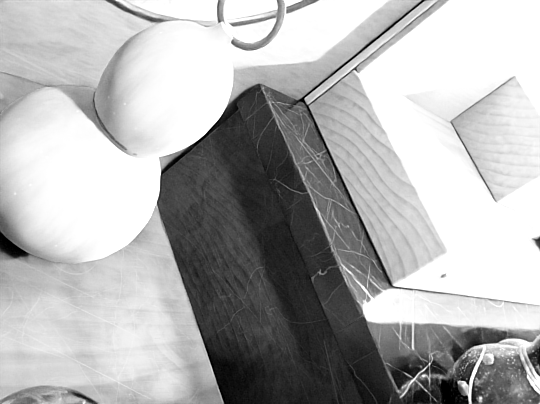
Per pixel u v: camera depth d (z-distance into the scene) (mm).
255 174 502
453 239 477
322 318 454
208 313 509
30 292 334
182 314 405
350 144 513
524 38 572
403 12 502
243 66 489
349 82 521
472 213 543
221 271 508
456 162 588
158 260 415
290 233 477
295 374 460
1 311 317
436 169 535
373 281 463
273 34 284
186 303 413
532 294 656
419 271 472
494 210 595
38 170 301
